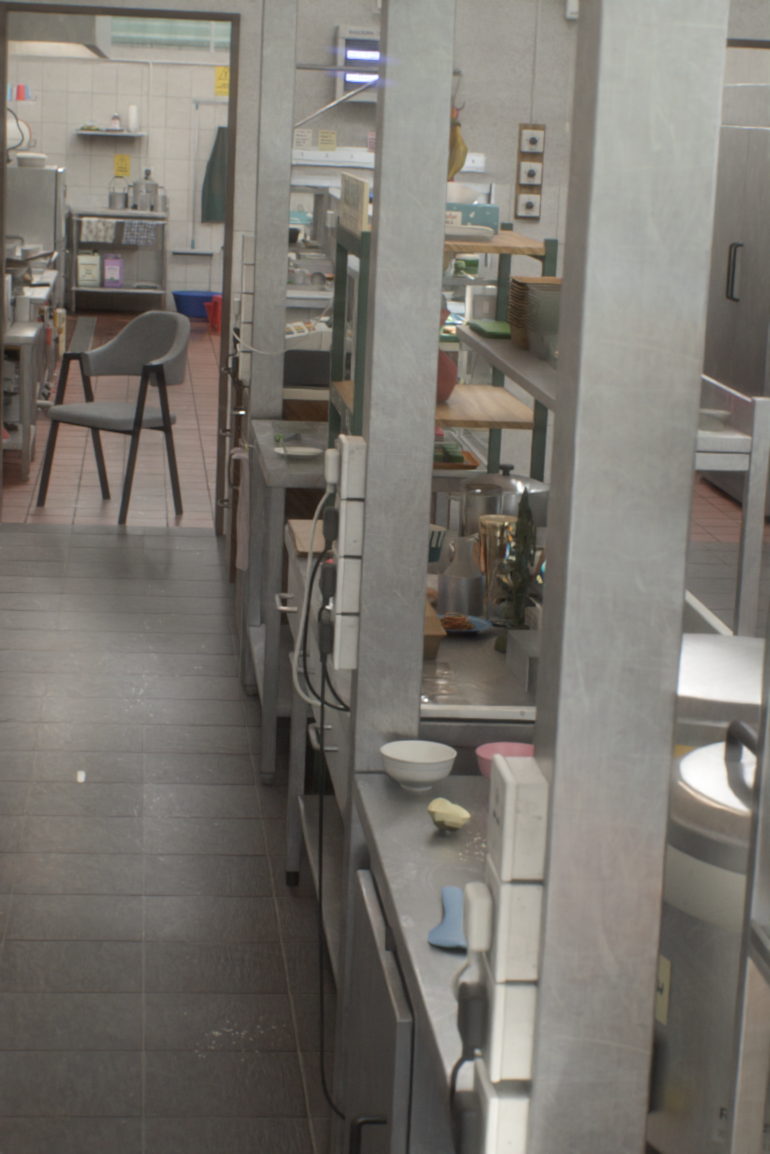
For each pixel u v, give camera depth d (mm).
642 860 1937
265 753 6300
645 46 1803
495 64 9599
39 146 19425
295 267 13075
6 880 5463
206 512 10402
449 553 5073
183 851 5732
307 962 5034
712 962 2204
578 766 1915
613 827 1929
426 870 3161
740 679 2689
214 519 10237
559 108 9661
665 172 1824
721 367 11405
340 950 3745
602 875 1937
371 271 3521
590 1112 1979
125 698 7148
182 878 5535
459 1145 2004
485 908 1961
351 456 3522
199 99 19476
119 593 8635
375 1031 3247
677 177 1826
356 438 3576
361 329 5351
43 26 10551
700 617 4005
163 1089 4358
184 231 19683
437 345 3492
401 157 3430
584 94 1852
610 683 1904
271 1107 4302
